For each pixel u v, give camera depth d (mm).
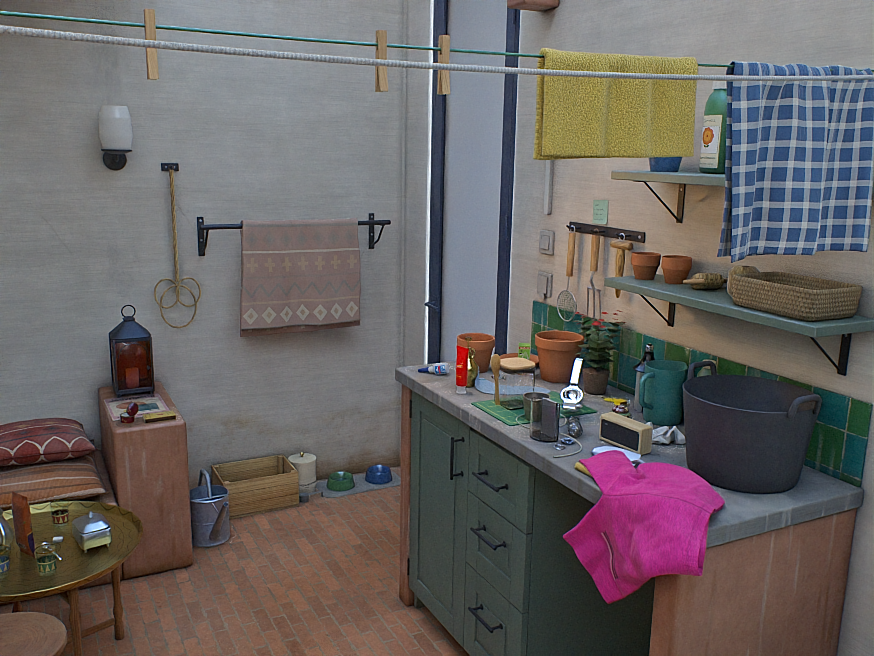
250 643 2716
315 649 2690
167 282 3517
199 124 3445
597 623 2371
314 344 3883
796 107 1361
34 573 2354
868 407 1833
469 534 2471
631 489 1770
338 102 3697
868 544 1872
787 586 1825
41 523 2660
